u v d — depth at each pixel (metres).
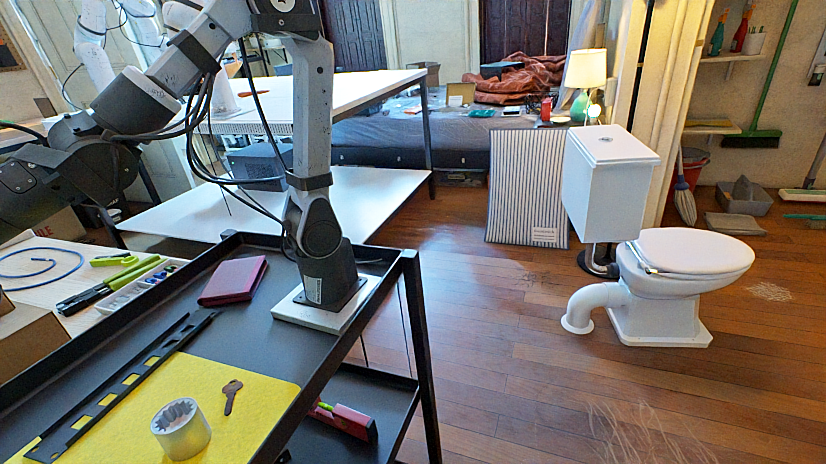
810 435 1.164
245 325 0.610
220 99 1.645
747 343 1.468
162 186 3.205
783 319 1.554
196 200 2.681
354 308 0.596
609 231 1.221
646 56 1.707
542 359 1.489
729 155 2.501
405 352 1.588
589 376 1.404
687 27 1.605
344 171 2.911
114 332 0.620
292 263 0.758
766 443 1.154
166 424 0.430
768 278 1.769
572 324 1.598
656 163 1.095
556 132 2.001
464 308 1.786
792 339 1.466
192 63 0.413
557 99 2.612
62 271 0.925
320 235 0.538
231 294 0.656
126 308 0.634
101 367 0.563
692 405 1.274
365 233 2.026
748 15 2.062
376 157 3.033
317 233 0.535
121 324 0.629
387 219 2.182
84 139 0.381
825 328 1.498
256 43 4.496
